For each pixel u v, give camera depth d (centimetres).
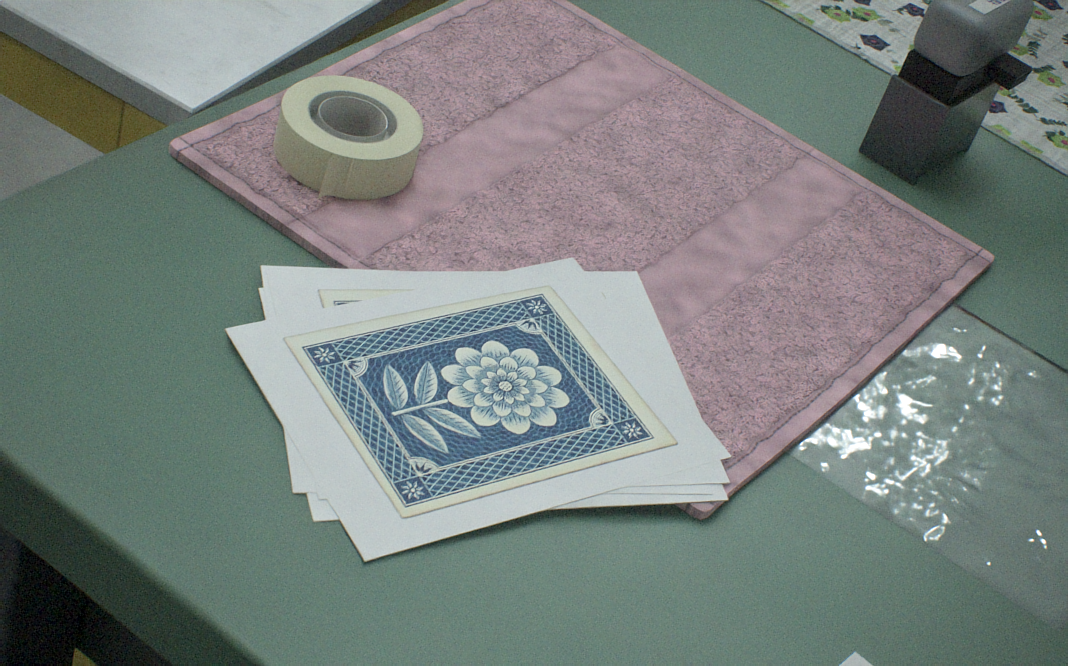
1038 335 75.5
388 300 65.9
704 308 70.4
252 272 66.1
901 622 60.7
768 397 67.2
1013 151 86.7
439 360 64.2
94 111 86.8
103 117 86.7
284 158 70.3
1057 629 62.3
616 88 81.4
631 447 63.0
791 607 59.9
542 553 59.0
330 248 67.6
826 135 83.6
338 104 72.0
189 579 54.6
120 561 55.1
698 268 72.4
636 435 63.5
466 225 70.8
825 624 59.7
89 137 87.8
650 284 70.8
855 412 68.6
